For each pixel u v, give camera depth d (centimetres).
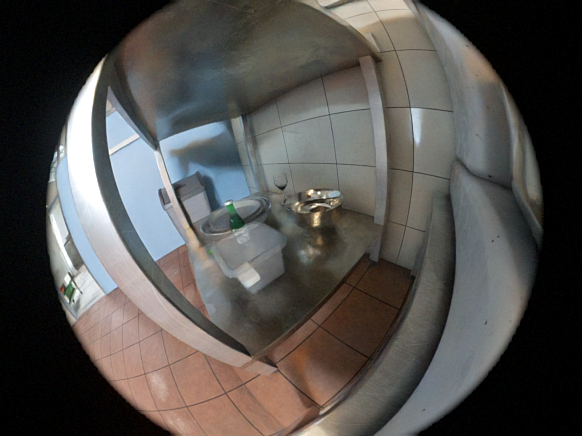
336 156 56.7
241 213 75.5
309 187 76.8
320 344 36.3
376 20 12.2
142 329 35.6
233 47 15.4
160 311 9.0
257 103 63.5
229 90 37.6
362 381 7.0
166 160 81.8
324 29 13.0
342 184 61.1
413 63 17.6
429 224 34.7
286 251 46.0
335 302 49.0
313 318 45.1
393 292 45.2
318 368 29.2
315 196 60.4
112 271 5.5
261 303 31.1
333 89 41.6
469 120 8.4
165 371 21.3
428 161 31.7
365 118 40.3
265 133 81.8
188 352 32.7
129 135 53.1
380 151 36.9
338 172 59.7
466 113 8.5
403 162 38.3
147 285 8.1
